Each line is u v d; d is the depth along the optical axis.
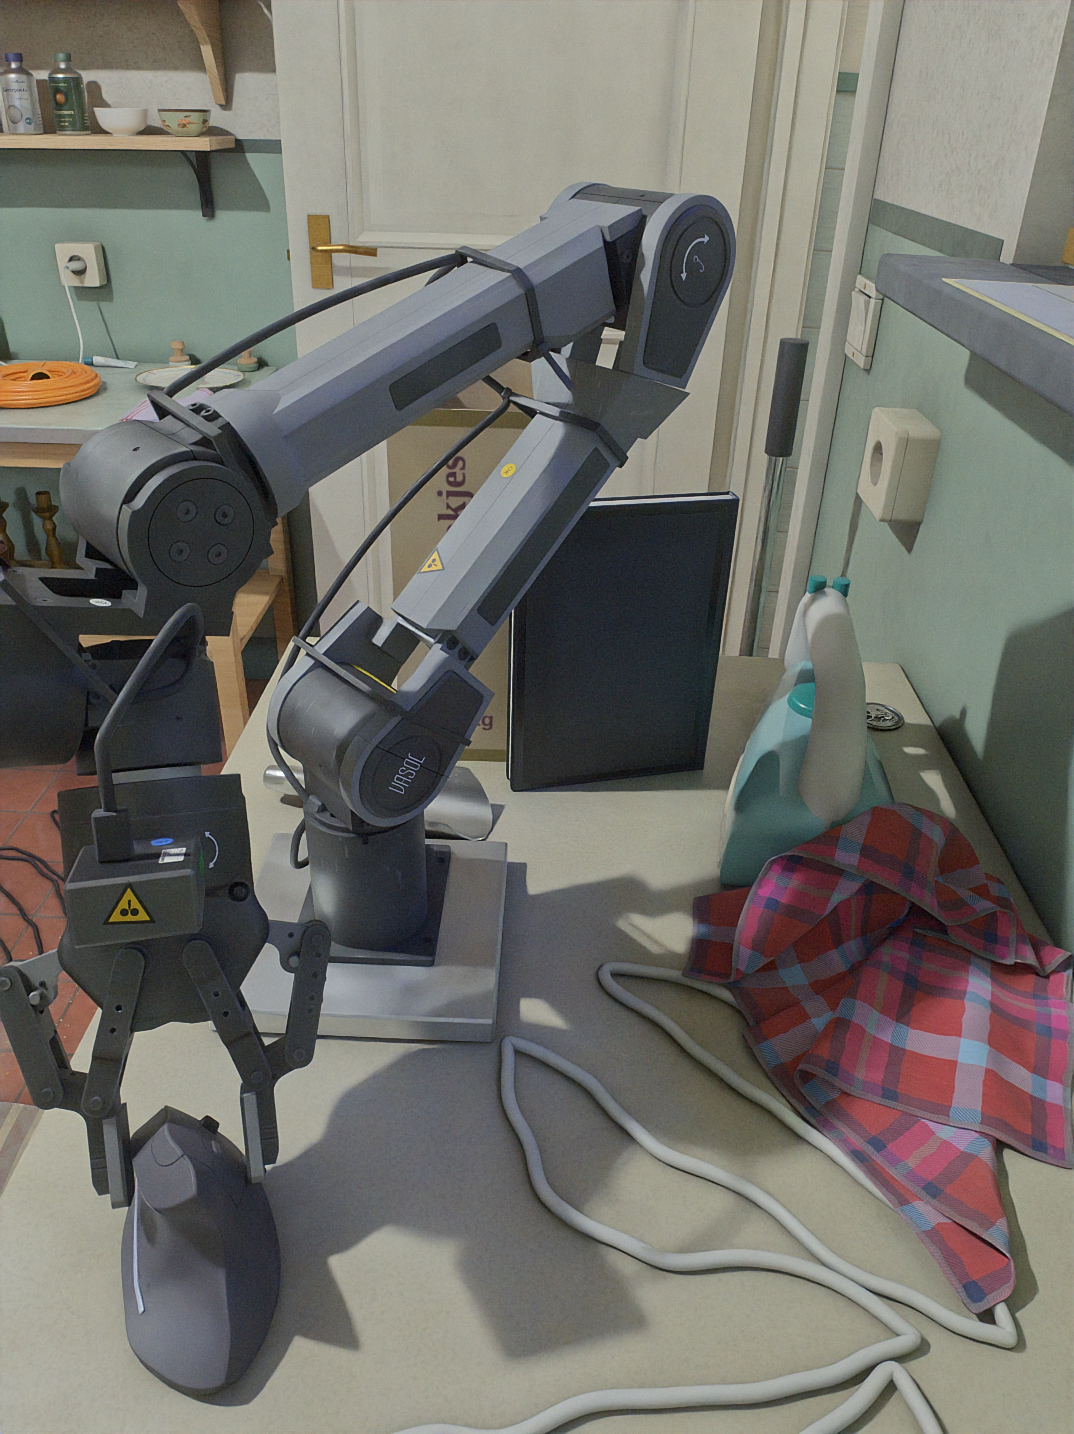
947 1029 0.536
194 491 0.377
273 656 2.550
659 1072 0.523
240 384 2.032
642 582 0.668
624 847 0.680
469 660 0.532
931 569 0.857
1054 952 0.593
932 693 0.843
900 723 0.823
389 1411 0.380
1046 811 0.637
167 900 0.342
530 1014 0.553
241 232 2.051
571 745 0.721
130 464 0.376
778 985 0.575
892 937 0.590
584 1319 0.413
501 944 0.599
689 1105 0.506
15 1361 0.389
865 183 1.055
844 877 0.581
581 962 0.588
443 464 0.543
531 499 0.516
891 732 0.816
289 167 1.847
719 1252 0.433
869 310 1.029
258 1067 0.421
